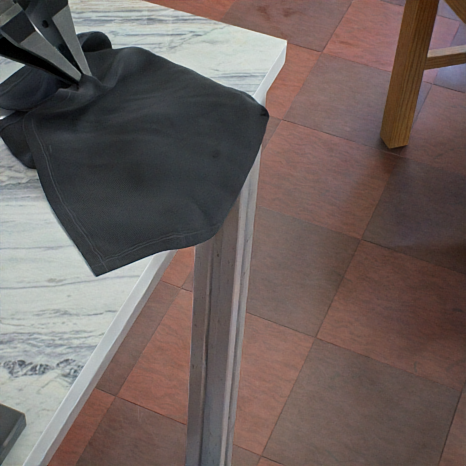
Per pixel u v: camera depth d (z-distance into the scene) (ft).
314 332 5.575
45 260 2.320
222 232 3.267
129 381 5.346
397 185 6.361
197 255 3.335
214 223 2.534
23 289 2.261
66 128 2.562
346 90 6.990
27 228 2.387
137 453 5.055
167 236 2.371
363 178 6.402
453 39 7.396
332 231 6.090
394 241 6.039
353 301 5.725
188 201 2.449
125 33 2.907
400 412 5.230
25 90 2.721
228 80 2.766
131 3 3.007
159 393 5.297
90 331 2.183
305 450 5.074
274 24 7.501
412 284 5.814
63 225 2.388
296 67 7.158
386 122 6.522
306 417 5.205
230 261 3.287
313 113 6.822
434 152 6.570
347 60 7.216
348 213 6.193
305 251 5.979
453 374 5.394
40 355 2.139
